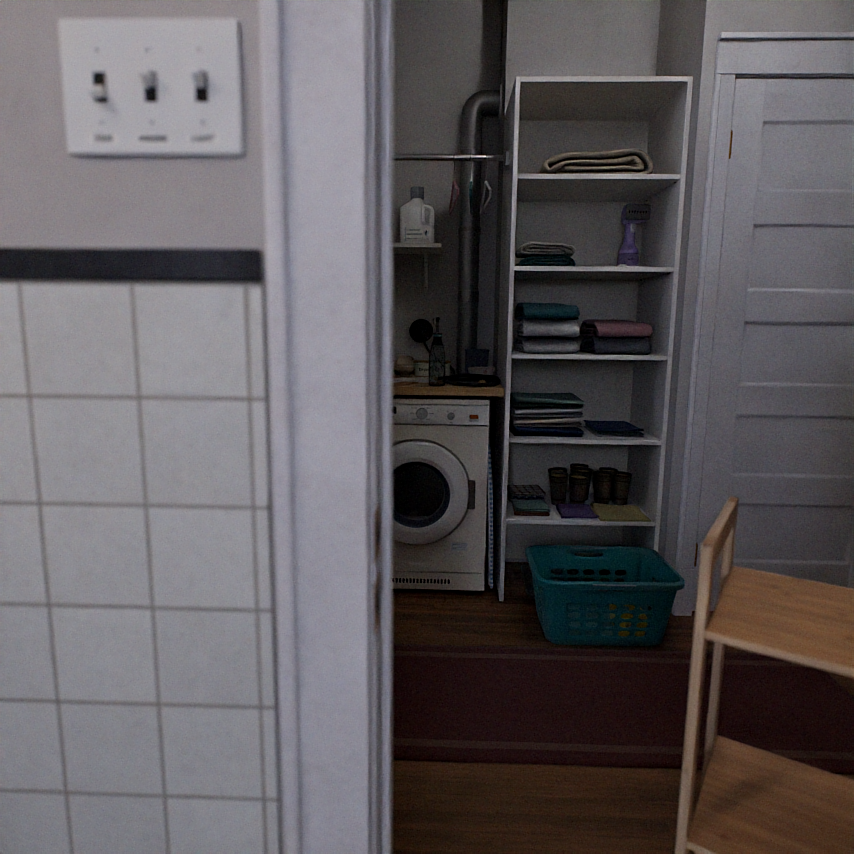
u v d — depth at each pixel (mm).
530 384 2923
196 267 575
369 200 572
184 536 622
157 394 600
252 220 578
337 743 645
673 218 2407
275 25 529
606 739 1749
